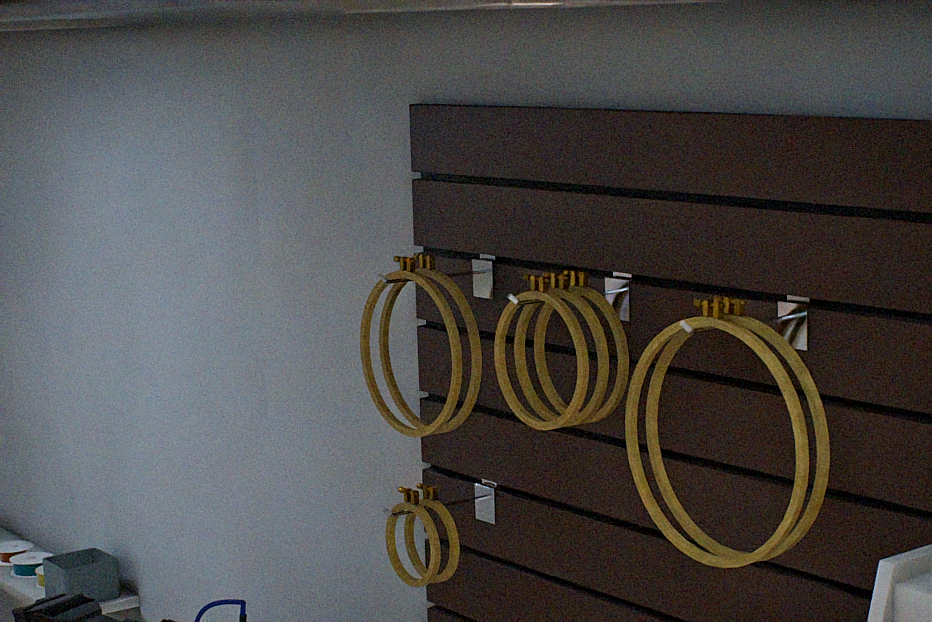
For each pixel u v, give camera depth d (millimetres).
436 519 2519
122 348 3276
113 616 3452
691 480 2099
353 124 2596
